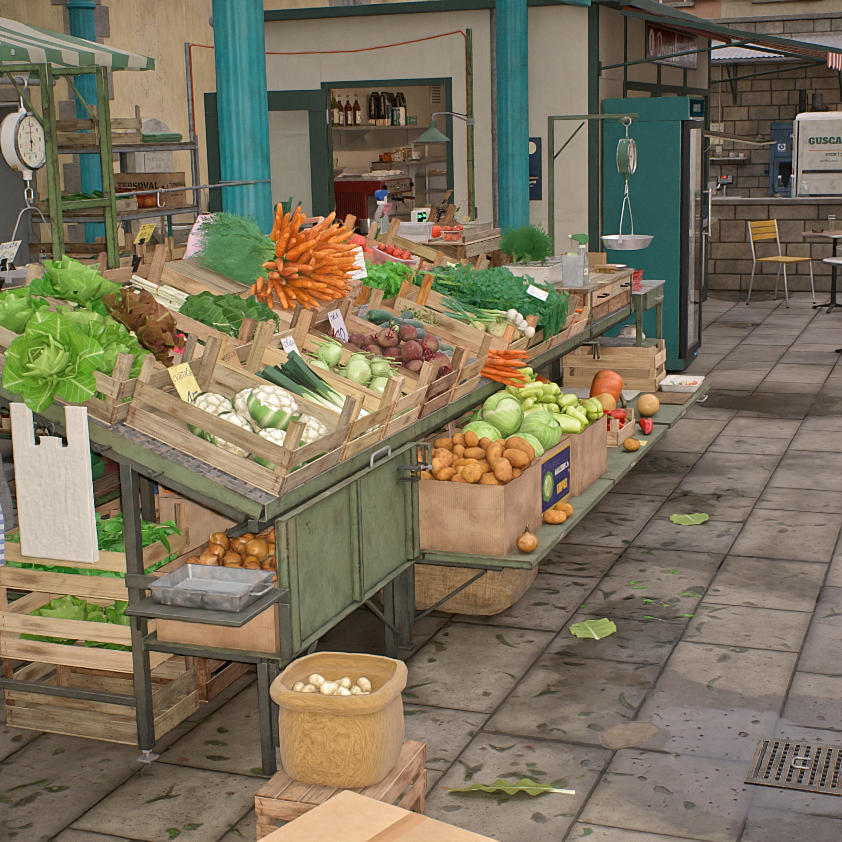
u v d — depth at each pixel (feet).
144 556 13.410
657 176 32.552
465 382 16.983
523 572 17.240
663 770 12.894
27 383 12.661
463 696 14.687
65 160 48.490
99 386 12.813
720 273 49.625
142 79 50.493
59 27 47.580
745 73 70.545
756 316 42.864
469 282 19.523
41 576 13.713
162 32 51.577
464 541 15.510
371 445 14.499
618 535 20.319
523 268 22.680
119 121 27.119
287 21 34.509
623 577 18.426
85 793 12.718
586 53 32.124
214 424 12.665
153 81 51.172
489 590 16.748
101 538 13.725
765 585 17.970
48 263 13.878
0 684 13.792
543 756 13.241
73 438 12.664
